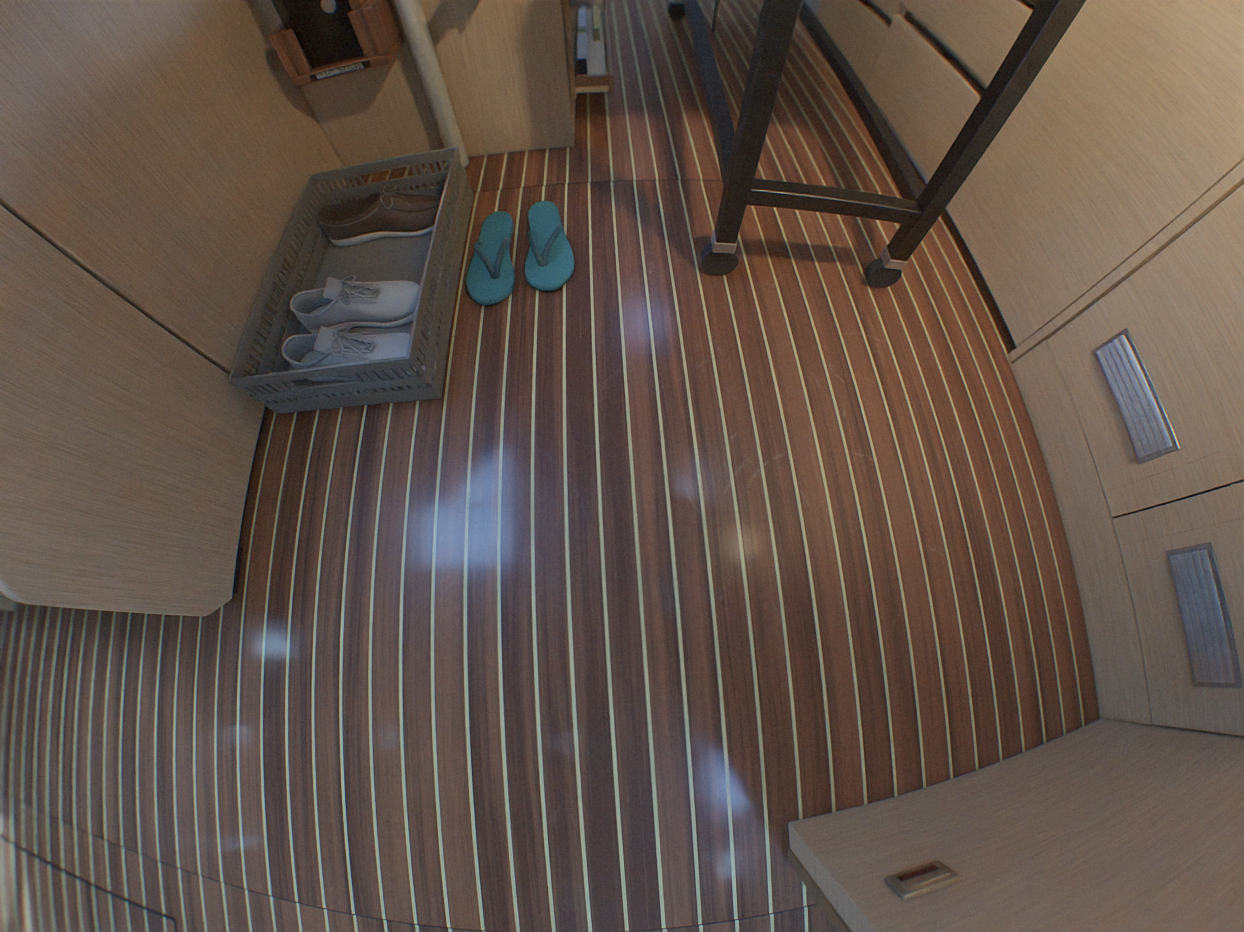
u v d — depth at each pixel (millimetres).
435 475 661
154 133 393
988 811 388
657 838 486
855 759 519
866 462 676
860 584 608
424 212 801
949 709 537
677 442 684
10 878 328
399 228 811
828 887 356
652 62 1121
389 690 547
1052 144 552
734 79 1092
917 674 559
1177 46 296
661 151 943
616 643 581
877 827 429
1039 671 549
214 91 479
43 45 216
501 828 486
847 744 527
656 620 592
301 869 440
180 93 418
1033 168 606
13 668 486
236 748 497
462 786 505
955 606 593
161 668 528
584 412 700
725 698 555
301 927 404
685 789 511
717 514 645
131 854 404
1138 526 486
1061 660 552
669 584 610
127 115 346
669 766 522
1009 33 557
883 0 868
